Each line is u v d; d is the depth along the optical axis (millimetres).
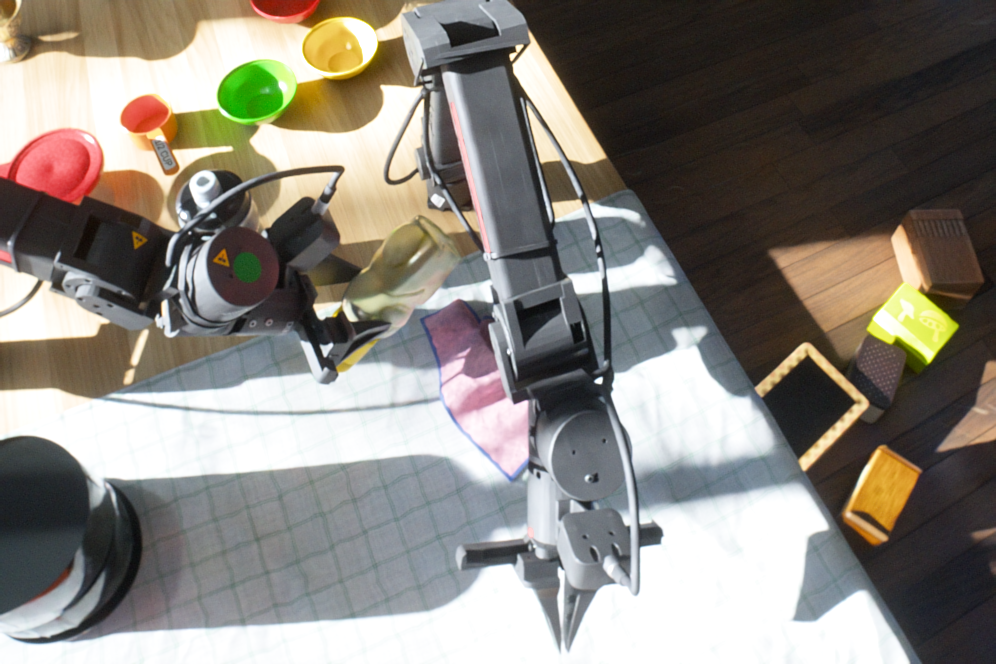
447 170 932
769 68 2343
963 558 1545
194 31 1241
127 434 869
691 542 808
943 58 2368
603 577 588
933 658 1439
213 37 1233
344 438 872
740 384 906
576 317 668
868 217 2040
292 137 1118
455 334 928
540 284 668
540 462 666
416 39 664
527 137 669
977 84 2307
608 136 2192
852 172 2123
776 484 838
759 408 891
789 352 1826
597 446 607
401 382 909
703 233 2012
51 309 959
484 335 933
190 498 830
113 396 895
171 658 734
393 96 1163
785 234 2010
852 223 2030
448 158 915
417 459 859
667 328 946
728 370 915
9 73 1189
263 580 782
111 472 843
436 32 662
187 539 804
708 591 778
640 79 2316
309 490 838
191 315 653
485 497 836
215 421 881
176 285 643
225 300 631
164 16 1260
